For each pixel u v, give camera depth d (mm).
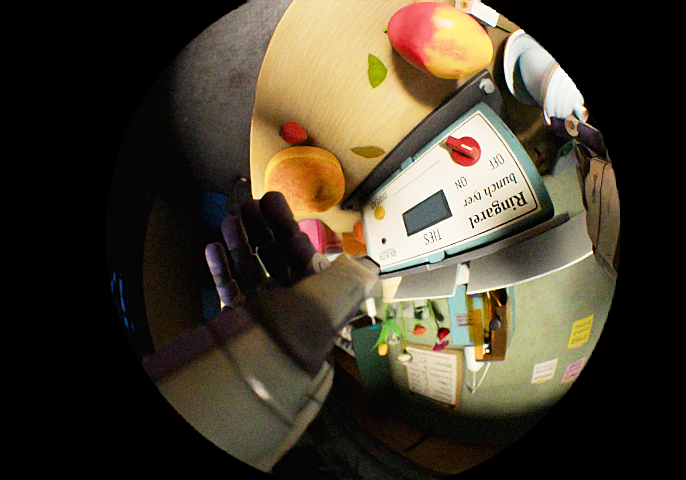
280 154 152
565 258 63
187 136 452
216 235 1312
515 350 272
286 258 67
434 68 53
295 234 69
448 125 146
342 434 696
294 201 185
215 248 62
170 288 598
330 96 110
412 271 192
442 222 162
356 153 192
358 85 103
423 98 119
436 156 163
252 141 131
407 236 204
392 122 151
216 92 344
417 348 667
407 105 128
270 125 121
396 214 225
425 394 545
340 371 1090
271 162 156
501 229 106
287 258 67
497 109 107
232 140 715
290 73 76
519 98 69
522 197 86
